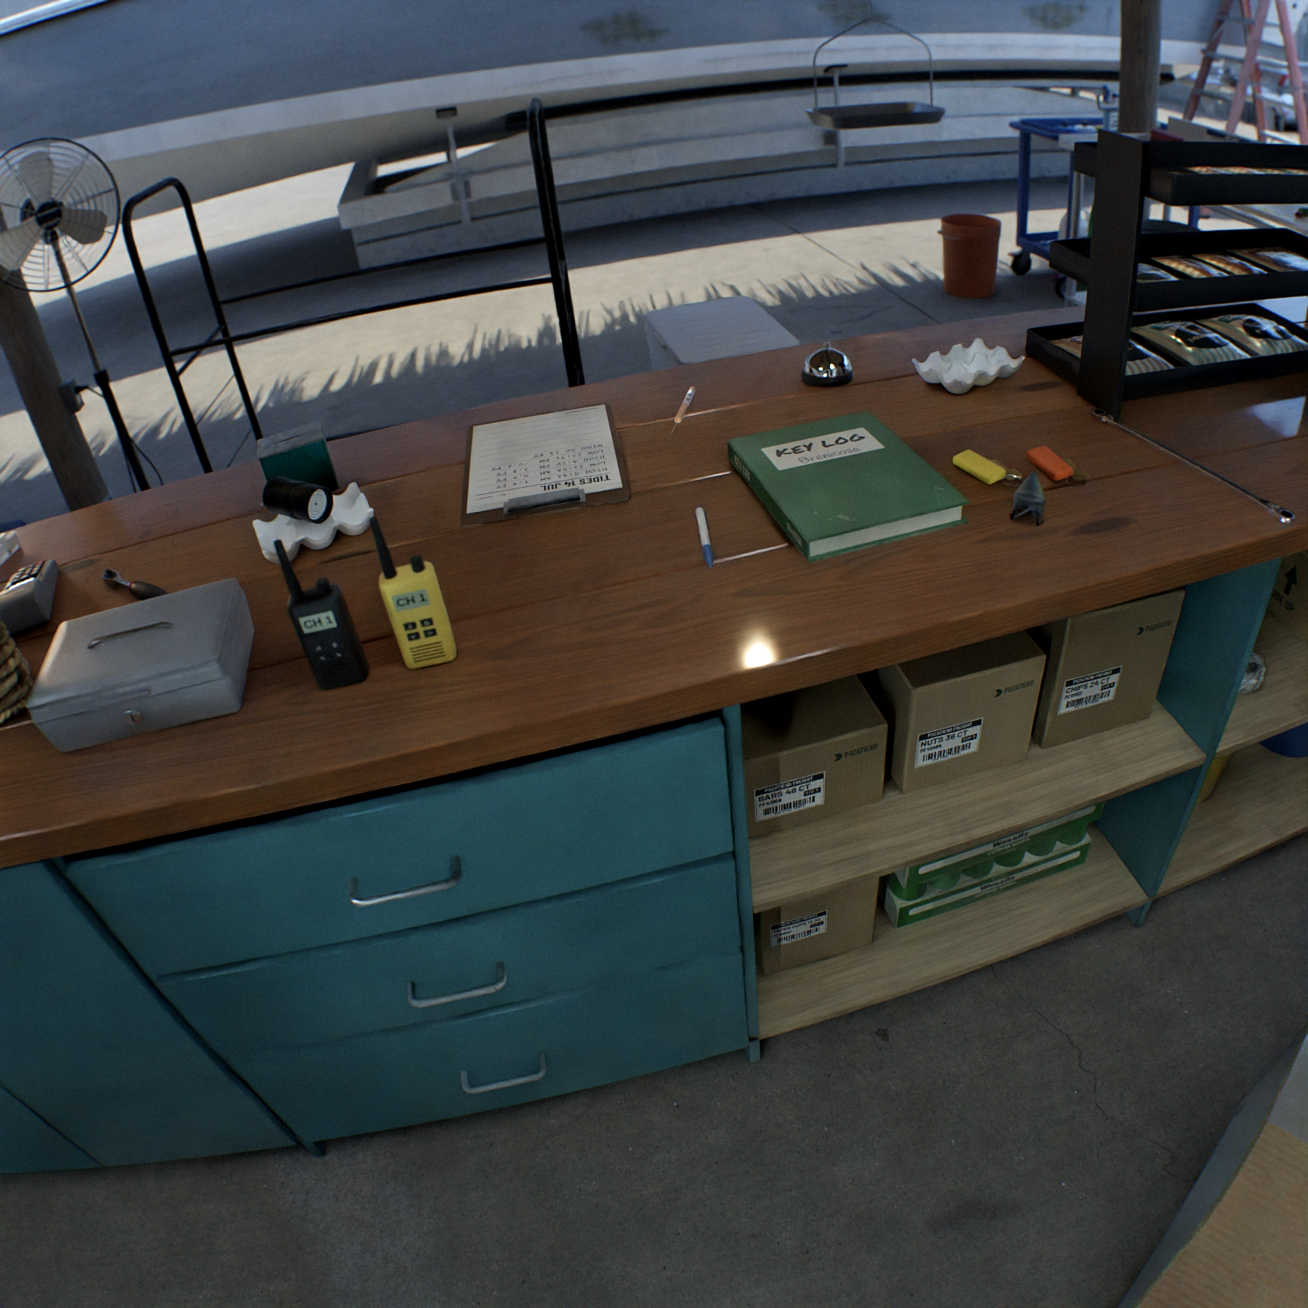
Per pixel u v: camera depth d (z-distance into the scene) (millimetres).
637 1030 1331
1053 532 1086
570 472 1312
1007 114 5751
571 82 4792
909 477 1158
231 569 1224
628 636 1013
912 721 1263
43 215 2409
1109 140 1109
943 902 1583
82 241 2603
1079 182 3293
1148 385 1334
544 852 1047
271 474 1311
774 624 1003
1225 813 1675
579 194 5969
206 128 4429
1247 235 1408
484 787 967
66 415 3148
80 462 3249
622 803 1029
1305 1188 1143
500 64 4620
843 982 1524
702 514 1177
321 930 1044
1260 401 1323
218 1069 1175
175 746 943
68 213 2509
